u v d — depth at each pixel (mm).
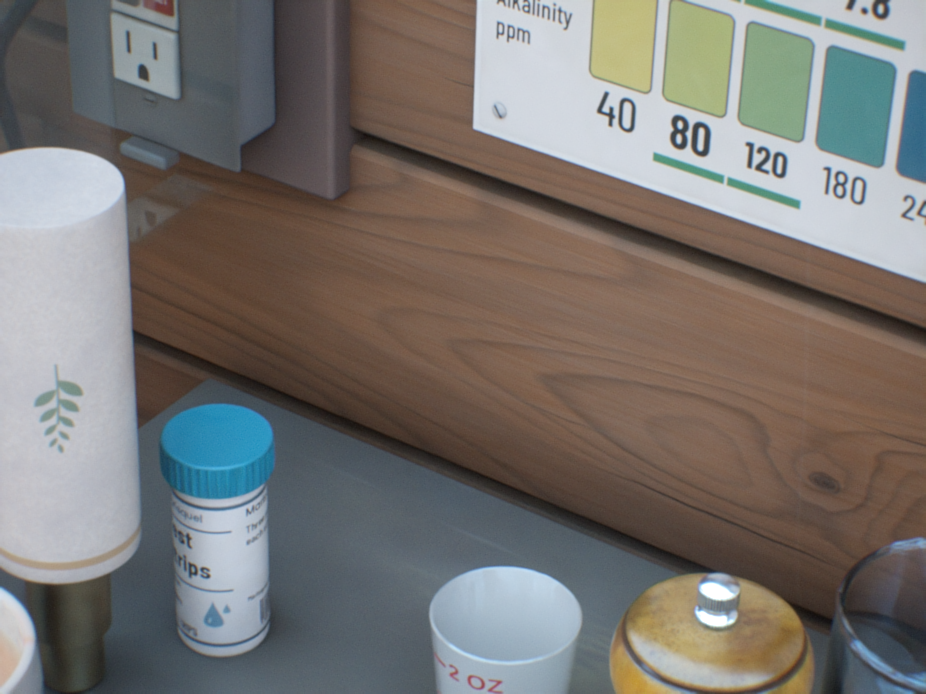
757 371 943
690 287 943
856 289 900
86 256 813
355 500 1030
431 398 1049
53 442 846
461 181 988
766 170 895
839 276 902
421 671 942
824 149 877
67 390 836
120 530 880
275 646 952
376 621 965
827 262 902
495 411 1031
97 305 826
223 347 1108
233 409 923
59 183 826
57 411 839
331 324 1062
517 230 979
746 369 946
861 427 927
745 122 891
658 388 975
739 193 907
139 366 1147
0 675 883
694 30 885
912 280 885
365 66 985
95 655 923
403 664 945
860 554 956
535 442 1026
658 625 733
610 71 914
